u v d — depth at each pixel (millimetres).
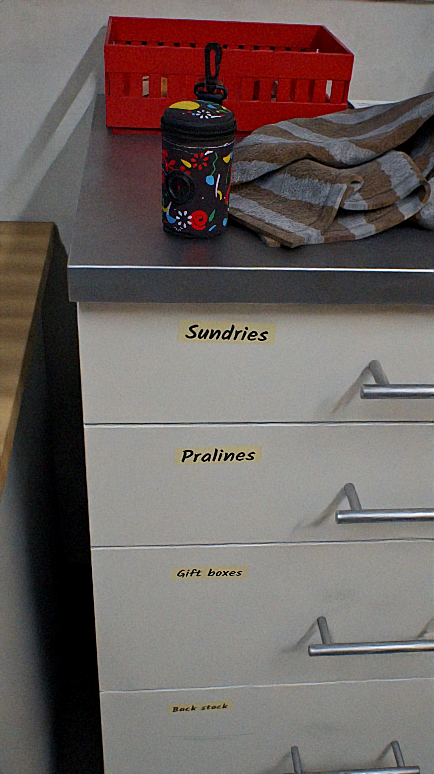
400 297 563
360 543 742
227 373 614
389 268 550
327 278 549
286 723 913
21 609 824
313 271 545
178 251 554
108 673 828
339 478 690
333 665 853
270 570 753
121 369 603
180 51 724
